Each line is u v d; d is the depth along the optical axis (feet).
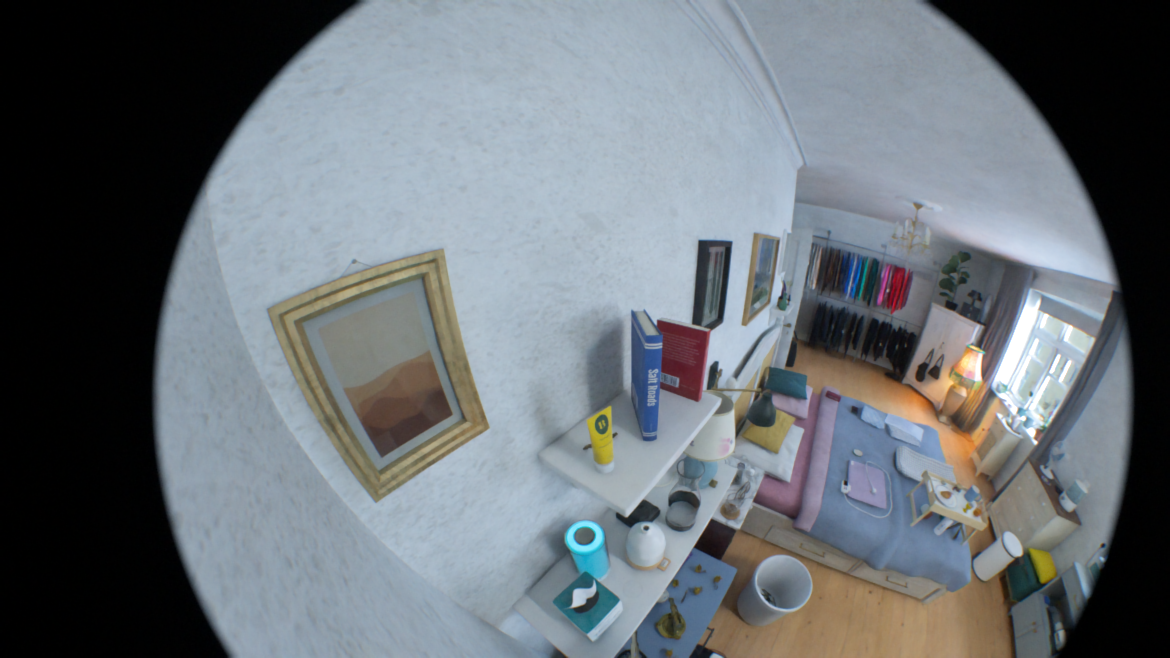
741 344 5.511
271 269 0.374
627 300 2.028
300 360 0.511
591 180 1.335
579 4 0.609
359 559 0.585
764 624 4.242
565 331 1.637
